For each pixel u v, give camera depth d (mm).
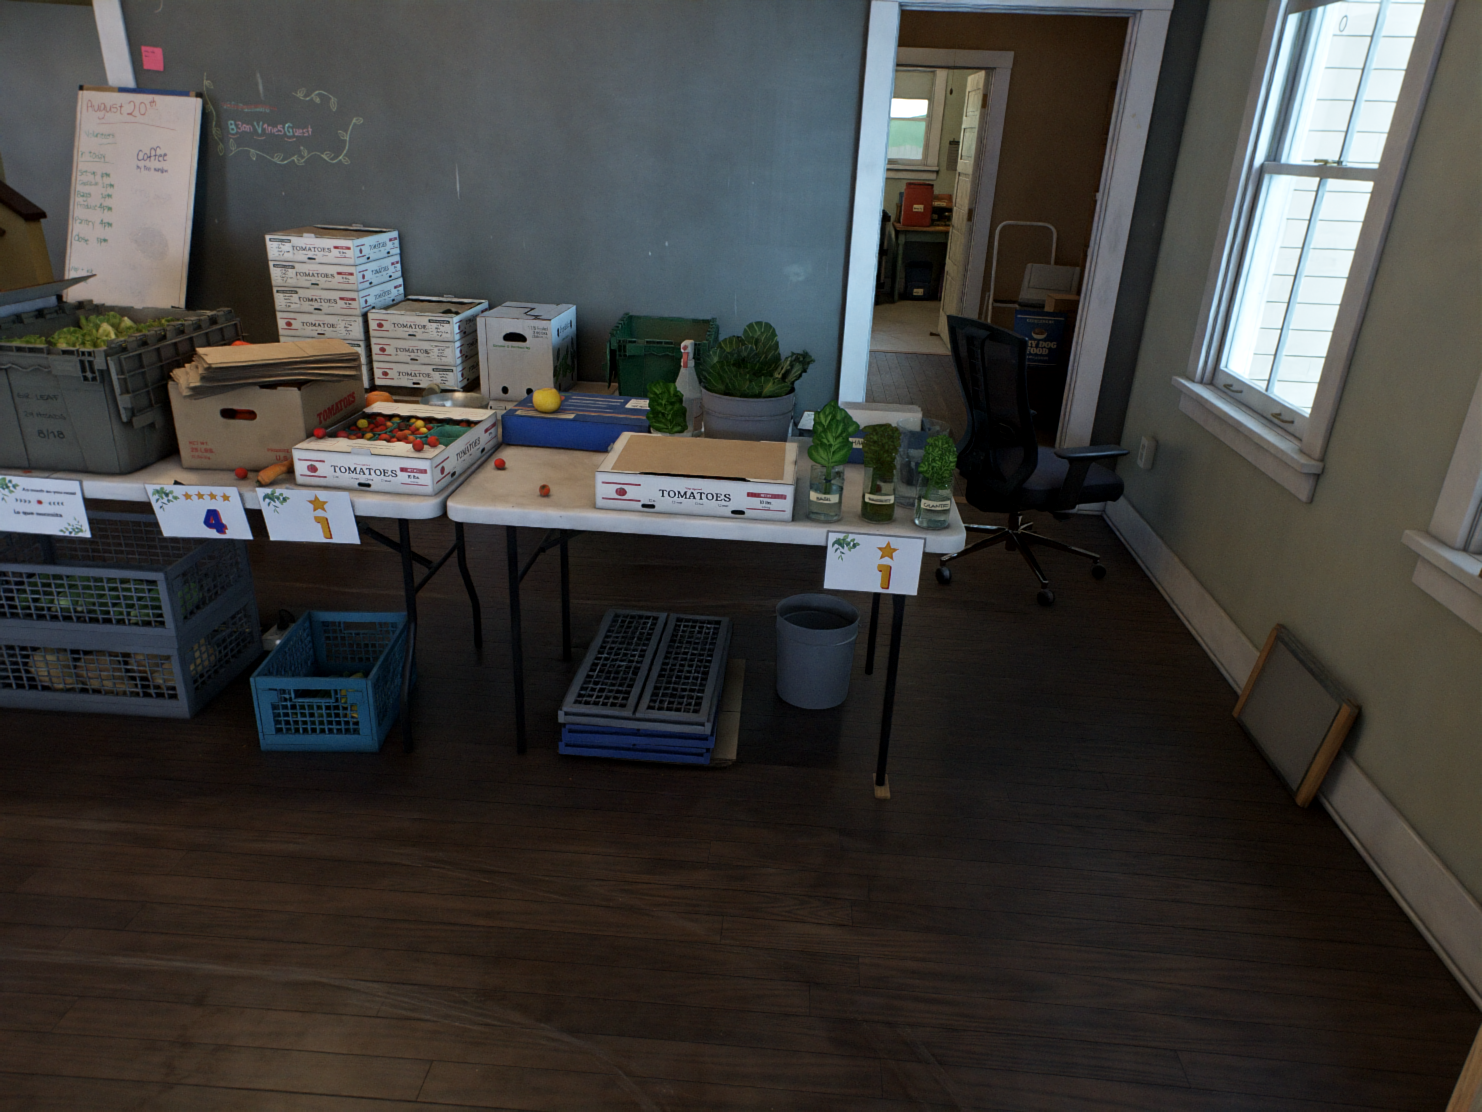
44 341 2604
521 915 2176
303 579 3689
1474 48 2330
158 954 2043
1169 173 4166
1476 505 2194
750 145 4223
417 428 2649
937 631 3521
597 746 2688
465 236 4439
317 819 2444
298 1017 1914
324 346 2545
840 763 2752
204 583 2844
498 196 4366
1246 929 2240
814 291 4432
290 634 2836
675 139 4233
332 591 3607
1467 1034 2008
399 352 4153
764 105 4162
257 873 2266
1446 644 2270
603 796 2572
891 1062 1874
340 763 2657
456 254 4471
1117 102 4125
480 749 2741
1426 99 2488
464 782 2602
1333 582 2744
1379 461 2570
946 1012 1986
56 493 2407
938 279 11117
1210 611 3470
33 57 6157
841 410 2278
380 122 4284
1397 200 2576
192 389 2355
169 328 2494
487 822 2458
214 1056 1831
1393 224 2587
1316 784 2636
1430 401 2385
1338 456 2762
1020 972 2091
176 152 4202
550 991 1991
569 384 4445
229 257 4541
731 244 4379
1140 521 4218
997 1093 1826
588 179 4316
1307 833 2567
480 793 2562
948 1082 1841
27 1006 1920
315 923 2133
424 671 3114
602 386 4514
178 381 2406
